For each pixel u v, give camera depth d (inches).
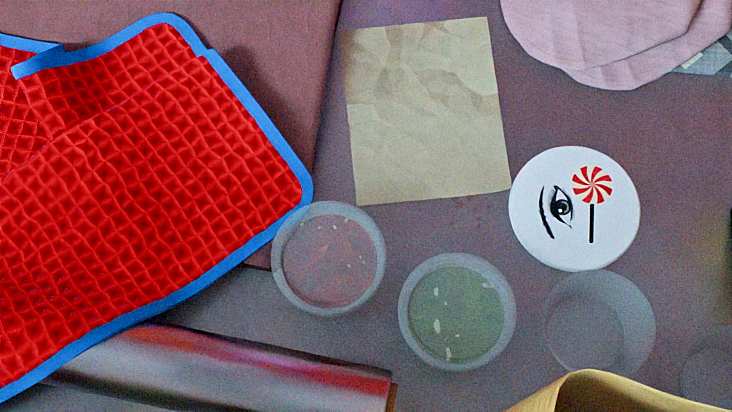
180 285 21.06
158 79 22.57
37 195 21.27
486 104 23.10
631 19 23.16
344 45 23.56
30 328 19.78
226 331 21.60
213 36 22.99
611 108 23.09
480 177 22.57
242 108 22.04
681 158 22.73
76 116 21.73
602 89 23.23
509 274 21.96
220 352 19.87
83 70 22.33
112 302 20.42
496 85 23.25
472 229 22.26
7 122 22.24
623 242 21.92
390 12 23.83
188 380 19.64
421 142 22.82
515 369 21.35
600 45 23.10
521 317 21.68
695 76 23.32
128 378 19.75
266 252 21.54
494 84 23.25
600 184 22.26
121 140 21.55
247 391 19.57
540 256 21.85
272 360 19.86
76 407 21.15
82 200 21.16
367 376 19.83
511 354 21.45
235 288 21.88
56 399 21.20
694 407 13.83
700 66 23.20
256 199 21.75
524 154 22.77
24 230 21.31
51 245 21.19
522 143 22.85
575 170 22.36
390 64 23.41
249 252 21.41
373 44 23.56
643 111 23.07
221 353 19.85
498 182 22.54
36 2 23.26
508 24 23.66
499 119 22.98
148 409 21.13
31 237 21.27
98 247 21.17
